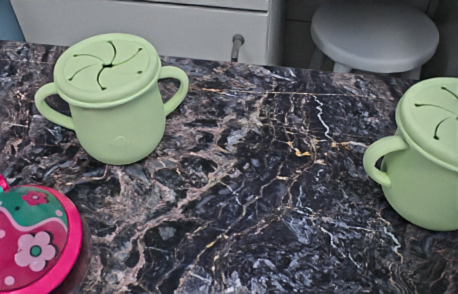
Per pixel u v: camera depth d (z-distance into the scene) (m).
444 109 0.297
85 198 0.359
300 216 0.341
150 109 0.353
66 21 0.700
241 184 0.365
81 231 0.278
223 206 0.350
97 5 0.665
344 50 0.787
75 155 0.394
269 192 0.359
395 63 0.763
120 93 0.316
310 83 0.460
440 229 0.313
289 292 0.298
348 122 0.416
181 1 0.630
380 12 0.885
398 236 0.327
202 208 0.349
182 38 0.674
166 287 0.302
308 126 0.413
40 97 0.346
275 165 0.380
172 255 0.320
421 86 0.311
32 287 0.248
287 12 1.164
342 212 0.343
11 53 0.513
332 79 0.464
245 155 0.389
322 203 0.350
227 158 0.387
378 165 0.377
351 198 0.353
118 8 0.661
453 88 0.311
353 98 0.441
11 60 0.503
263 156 0.387
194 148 0.396
